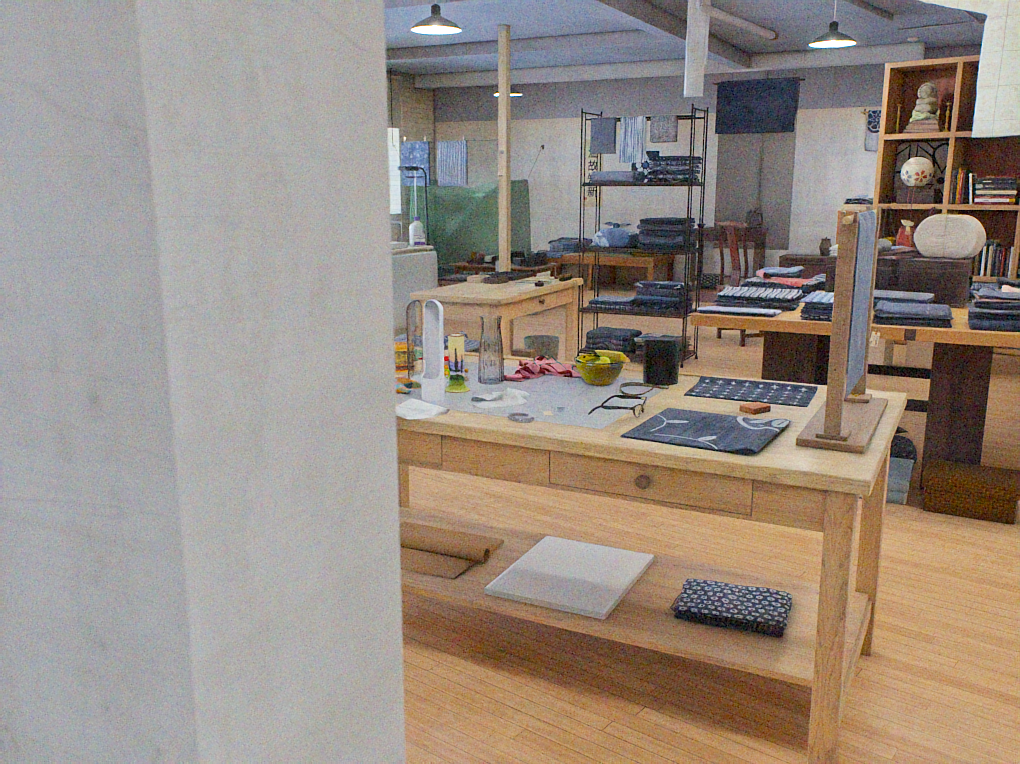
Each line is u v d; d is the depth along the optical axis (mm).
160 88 268
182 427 288
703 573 2904
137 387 288
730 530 3803
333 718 375
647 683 2649
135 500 299
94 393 298
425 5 7249
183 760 313
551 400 2596
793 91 8293
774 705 2542
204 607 304
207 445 298
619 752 2332
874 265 2450
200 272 288
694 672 2709
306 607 352
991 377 6752
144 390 287
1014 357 7507
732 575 2890
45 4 274
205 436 297
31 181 292
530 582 2790
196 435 293
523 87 12967
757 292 4535
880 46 10406
